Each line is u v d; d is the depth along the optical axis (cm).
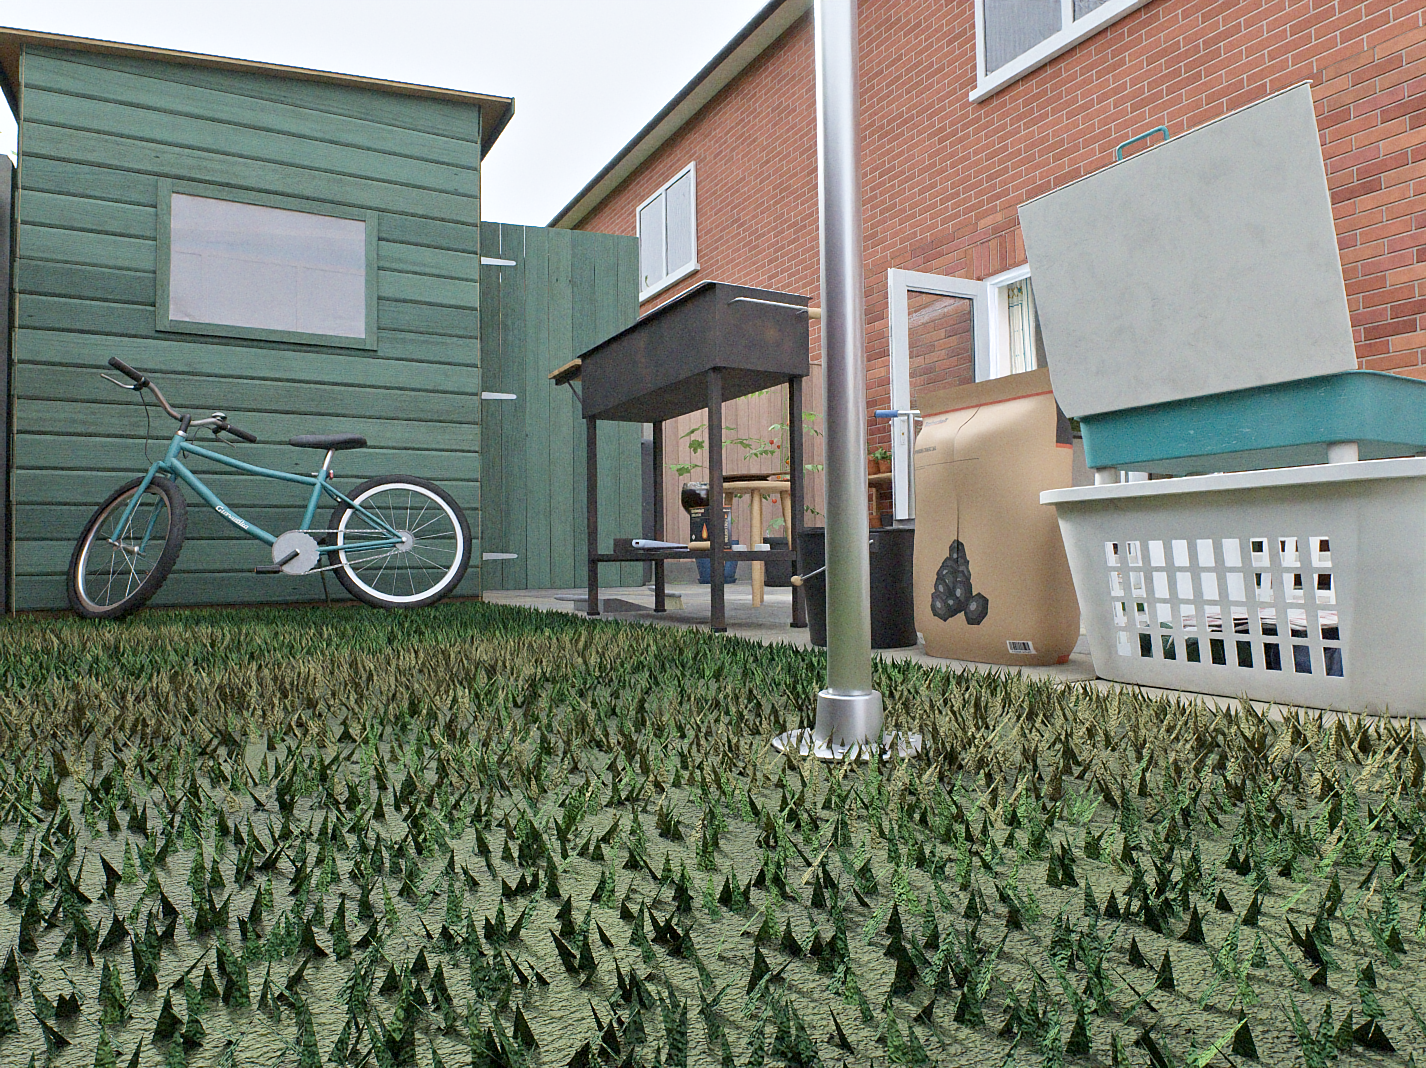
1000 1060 32.1
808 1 781.5
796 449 228.2
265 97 338.1
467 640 190.1
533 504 440.9
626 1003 36.8
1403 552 90.8
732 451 694.8
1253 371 193.2
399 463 358.6
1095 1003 35.8
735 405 697.9
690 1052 33.0
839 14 85.8
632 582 456.4
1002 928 43.5
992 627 145.5
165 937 43.2
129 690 112.8
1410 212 389.6
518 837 58.7
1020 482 143.2
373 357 355.4
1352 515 93.8
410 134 364.4
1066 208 222.1
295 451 339.8
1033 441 143.3
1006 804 61.3
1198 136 190.8
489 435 434.9
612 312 457.2
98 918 45.8
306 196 344.5
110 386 310.9
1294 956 39.7
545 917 45.8
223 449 327.8
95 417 308.6
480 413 375.3
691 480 675.8
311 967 40.2
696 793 69.7
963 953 38.3
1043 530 142.2
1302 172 175.5
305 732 92.0
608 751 84.4
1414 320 388.7
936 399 164.1
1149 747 76.1
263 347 335.8
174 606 319.1
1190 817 60.9
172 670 140.6
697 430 640.4
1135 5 503.9
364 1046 33.6
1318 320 179.7
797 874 51.6
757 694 107.3
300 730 97.6
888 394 699.4
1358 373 180.9
